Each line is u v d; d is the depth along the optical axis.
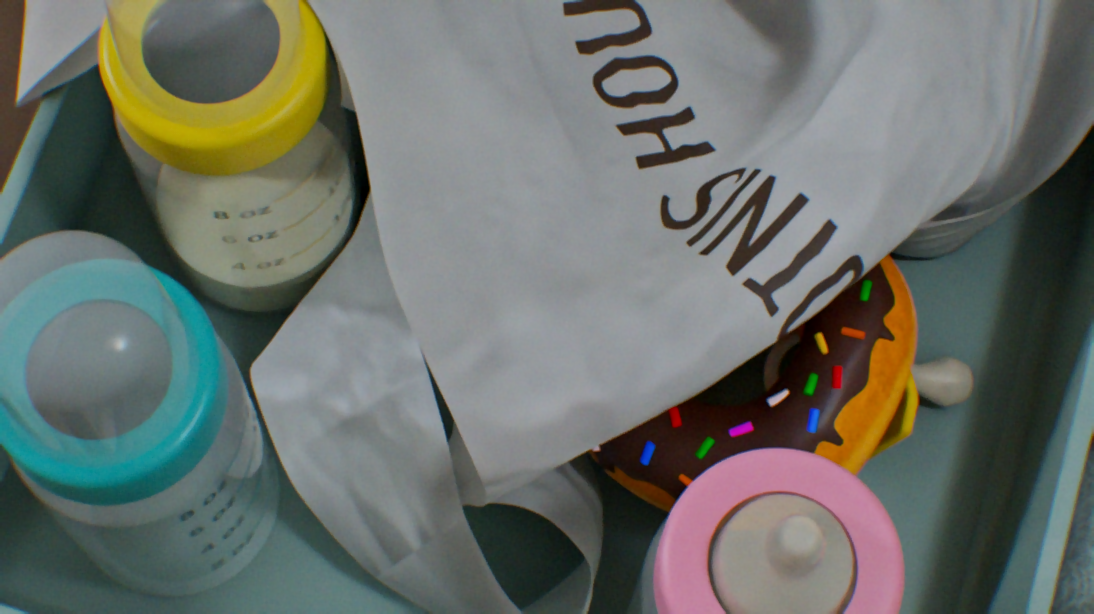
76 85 0.612
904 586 0.619
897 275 0.595
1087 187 0.655
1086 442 0.577
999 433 0.634
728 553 0.478
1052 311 0.643
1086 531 1.311
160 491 0.509
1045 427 0.608
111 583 0.615
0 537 0.619
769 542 0.464
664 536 0.490
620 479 0.595
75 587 0.614
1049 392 0.617
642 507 0.625
